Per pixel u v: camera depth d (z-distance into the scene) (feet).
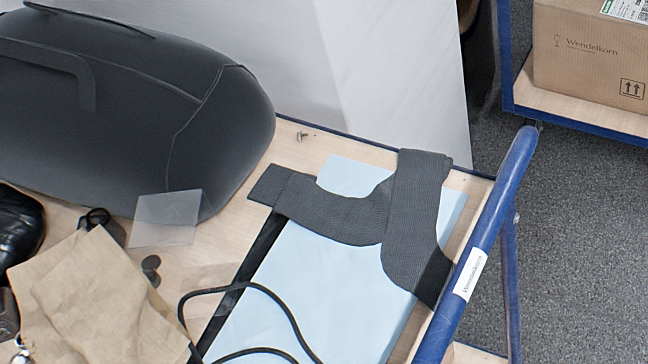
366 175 3.959
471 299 6.496
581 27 6.374
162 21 4.480
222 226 3.771
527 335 6.275
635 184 7.235
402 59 5.046
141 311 3.274
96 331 3.220
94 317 3.257
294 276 3.582
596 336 6.258
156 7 4.402
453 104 6.193
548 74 6.901
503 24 6.264
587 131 6.833
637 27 6.170
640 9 6.287
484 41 7.309
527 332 6.293
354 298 3.505
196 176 3.403
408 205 3.807
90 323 3.236
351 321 3.431
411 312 3.462
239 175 3.638
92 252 3.415
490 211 3.033
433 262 3.607
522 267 6.687
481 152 7.513
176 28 4.478
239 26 4.245
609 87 6.752
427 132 5.790
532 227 6.950
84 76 3.299
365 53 4.524
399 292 3.523
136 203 3.428
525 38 8.528
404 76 5.141
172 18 4.421
